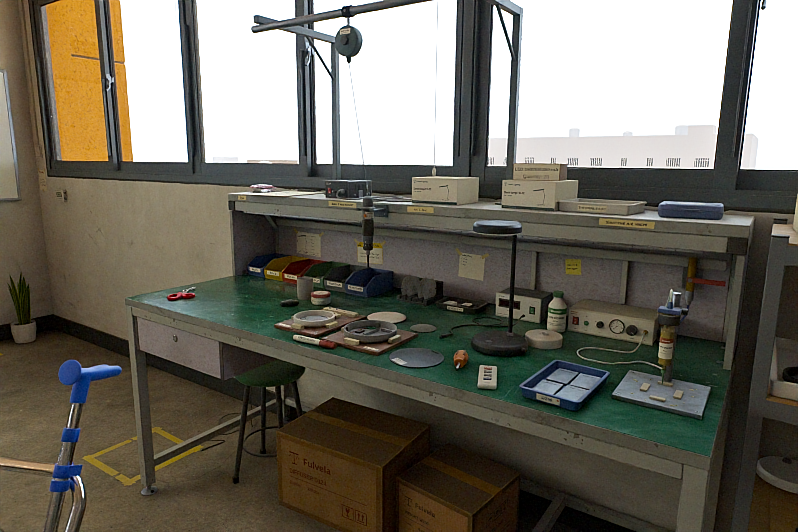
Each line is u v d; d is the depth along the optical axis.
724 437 1.571
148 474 2.095
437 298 1.942
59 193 3.725
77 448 2.438
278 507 2.035
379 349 1.427
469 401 1.199
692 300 1.534
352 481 1.840
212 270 2.921
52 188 3.832
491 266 1.914
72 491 0.921
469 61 1.908
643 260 1.607
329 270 2.152
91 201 3.548
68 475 0.915
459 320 1.725
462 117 1.955
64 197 3.714
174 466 2.301
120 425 2.651
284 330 1.612
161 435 2.558
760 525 1.249
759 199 1.486
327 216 2.000
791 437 1.524
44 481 2.188
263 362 1.847
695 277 1.525
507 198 1.651
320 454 1.898
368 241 1.817
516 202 1.634
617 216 1.441
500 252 1.886
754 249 1.508
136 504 2.047
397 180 2.158
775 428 1.542
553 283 1.794
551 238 1.533
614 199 1.700
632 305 1.662
